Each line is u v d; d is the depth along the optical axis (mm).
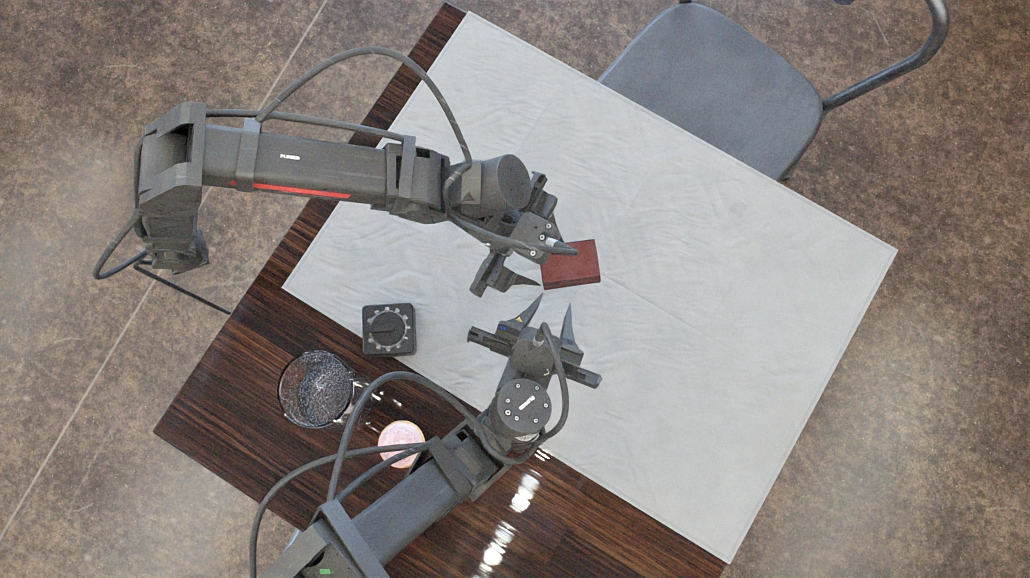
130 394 1963
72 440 1943
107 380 1970
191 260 1201
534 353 972
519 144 1271
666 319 1215
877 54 2111
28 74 2129
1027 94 2086
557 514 1163
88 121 2101
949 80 2095
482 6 2150
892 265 2003
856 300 1217
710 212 1246
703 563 1148
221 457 1184
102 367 1976
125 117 2101
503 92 1288
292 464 1181
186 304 2004
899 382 1947
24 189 2067
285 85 2113
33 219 2051
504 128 1276
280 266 1238
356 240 1244
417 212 942
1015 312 1976
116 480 1924
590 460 1176
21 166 2079
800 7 2139
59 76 2126
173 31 2147
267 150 866
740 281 1225
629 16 2139
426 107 1284
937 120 2074
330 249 1242
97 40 2145
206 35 2143
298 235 1247
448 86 1291
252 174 850
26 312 2005
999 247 2008
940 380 1947
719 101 1614
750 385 1195
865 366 1956
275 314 1224
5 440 1945
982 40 2116
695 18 1643
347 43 2134
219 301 2005
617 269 1230
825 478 1906
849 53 2113
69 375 1973
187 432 1191
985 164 2050
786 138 1592
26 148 2088
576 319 1216
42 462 1934
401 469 1178
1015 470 1904
